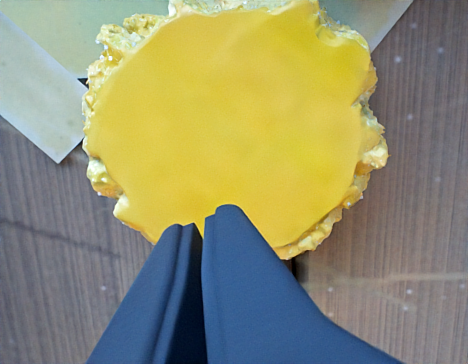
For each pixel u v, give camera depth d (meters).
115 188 0.146
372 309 0.188
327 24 0.132
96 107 0.137
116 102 0.136
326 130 0.138
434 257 0.181
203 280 0.055
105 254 0.185
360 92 0.135
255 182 0.142
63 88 0.166
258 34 0.131
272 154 0.140
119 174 0.142
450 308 0.187
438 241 0.179
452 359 0.194
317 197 0.143
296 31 0.131
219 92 0.135
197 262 0.063
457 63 0.161
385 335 0.191
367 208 0.176
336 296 0.187
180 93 0.136
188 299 0.055
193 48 0.132
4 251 0.185
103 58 0.138
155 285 0.056
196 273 0.061
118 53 0.134
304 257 0.183
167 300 0.054
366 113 0.145
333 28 0.133
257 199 0.143
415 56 0.161
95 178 0.143
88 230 0.182
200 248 0.067
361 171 0.143
